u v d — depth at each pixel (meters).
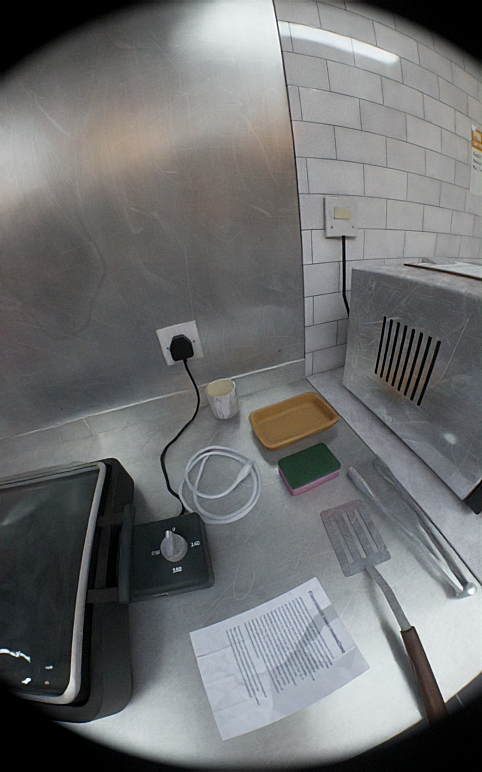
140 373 0.497
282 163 0.352
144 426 0.543
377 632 0.172
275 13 0.176
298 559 0.266
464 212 0.489
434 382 0.293
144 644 0.184
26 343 0.381
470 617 0.148
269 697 0.134
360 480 0.327
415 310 0.296
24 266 0.314
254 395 0.594
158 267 0.398
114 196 0.311
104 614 0.168
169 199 0.342
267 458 0.423
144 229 0.356
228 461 0.428
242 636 0.193
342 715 0.108
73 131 0.230
